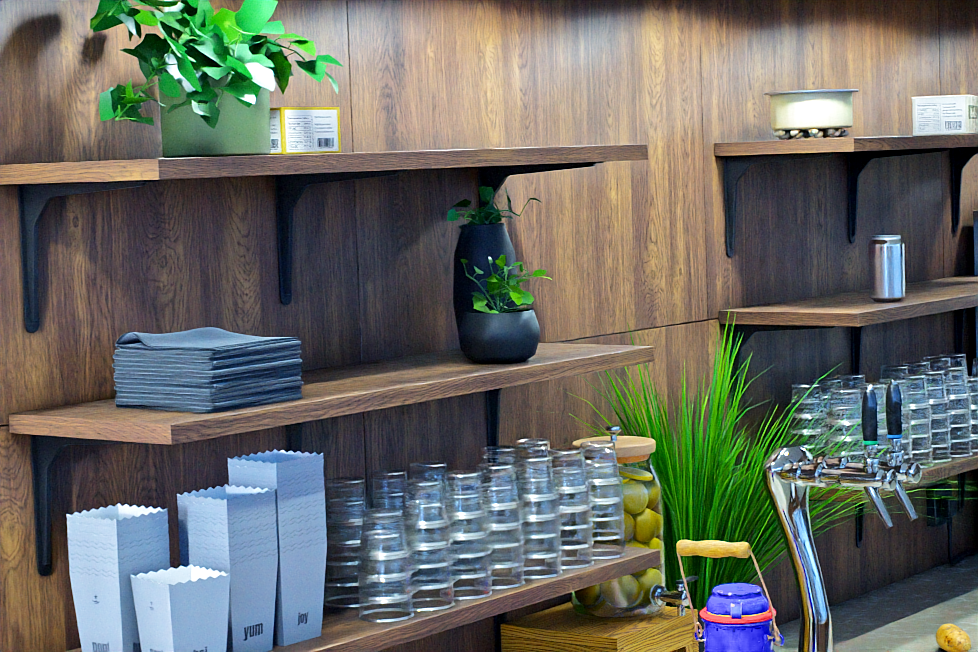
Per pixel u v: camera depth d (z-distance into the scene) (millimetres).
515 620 3482
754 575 3769
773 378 4152
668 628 3446
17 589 2711
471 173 3411
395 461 3279
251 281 3028
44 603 2745
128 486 2854
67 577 2774
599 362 3198
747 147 3925
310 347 3126
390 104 3255
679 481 3808
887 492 3917
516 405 3514
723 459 3845
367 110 3214
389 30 3250
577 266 3640
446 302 3368
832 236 4323
